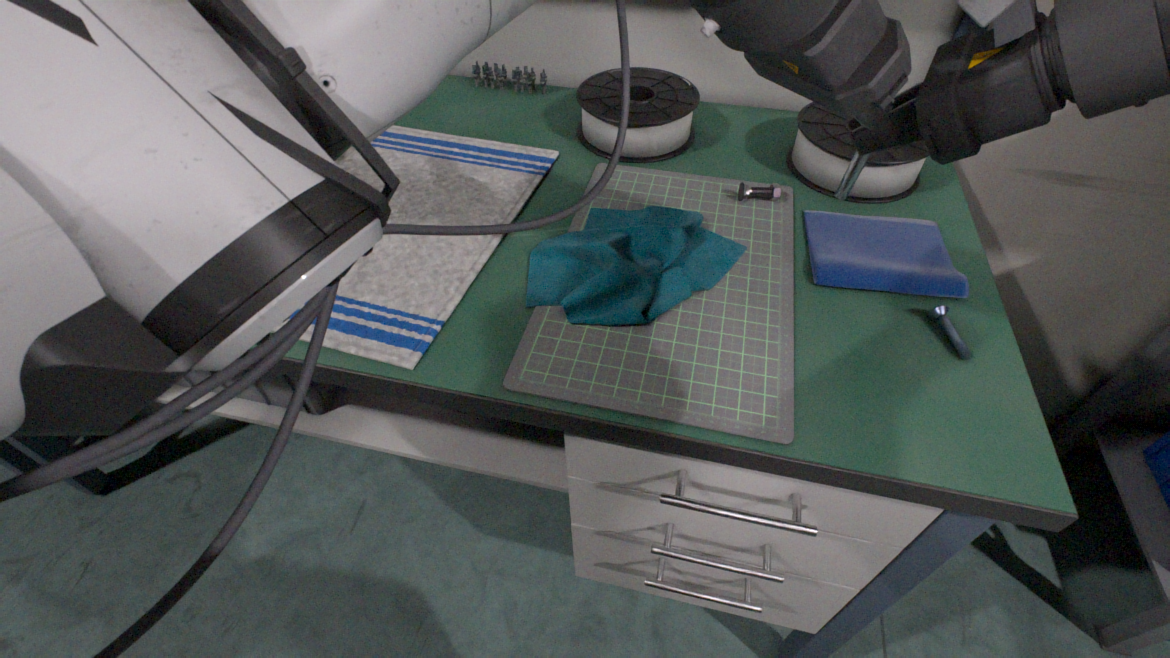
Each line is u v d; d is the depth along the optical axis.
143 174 0.144
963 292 0.678
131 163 0.142
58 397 0.146
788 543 0.721
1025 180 1.041
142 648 1.191
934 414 0.575
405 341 0.637
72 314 0.144
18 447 1.249
